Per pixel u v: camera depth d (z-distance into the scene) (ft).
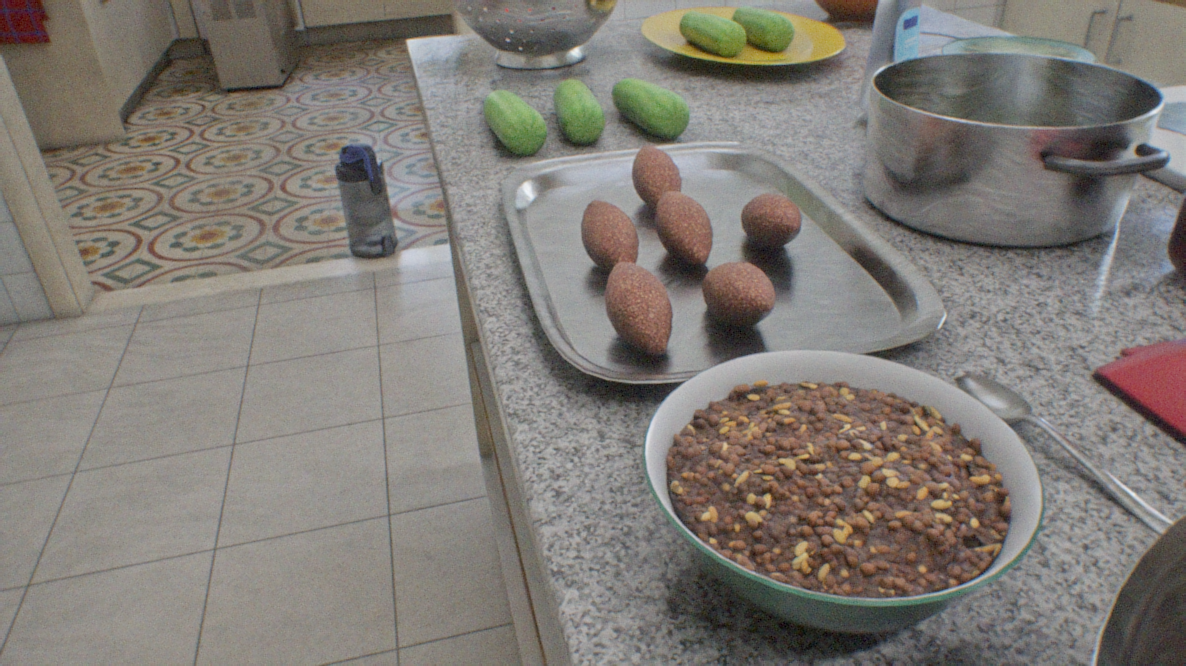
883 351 1.686
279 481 5.946
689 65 3.556
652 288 1.680
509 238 2.202
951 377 1.602
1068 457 1.399
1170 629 0.700
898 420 1.207
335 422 6.497
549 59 3.595
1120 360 1.579
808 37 3.649
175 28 16.417
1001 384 1.523
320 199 10.303
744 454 1.154
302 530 5.527
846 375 1.313
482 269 2.061
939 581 0.979
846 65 3.453
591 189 2.433
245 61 14.269
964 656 1.088
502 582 5.084
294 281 8.507
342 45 17.180
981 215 1.993
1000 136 1.884
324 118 13.068
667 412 1.223
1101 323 1.738
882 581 0.972
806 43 3.608
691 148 2.537
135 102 14.107
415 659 4.648
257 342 7.543
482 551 5.303
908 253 2.036
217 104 13.968
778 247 2.071
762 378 1.322
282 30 15.074
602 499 1.362
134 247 9.358
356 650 4.714
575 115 2.699
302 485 5.900
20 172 7.346
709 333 1.752
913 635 1.118
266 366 7.205
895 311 1.794
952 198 2.008
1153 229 2.088
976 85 2.433
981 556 1.000
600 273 1.996
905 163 2.067
